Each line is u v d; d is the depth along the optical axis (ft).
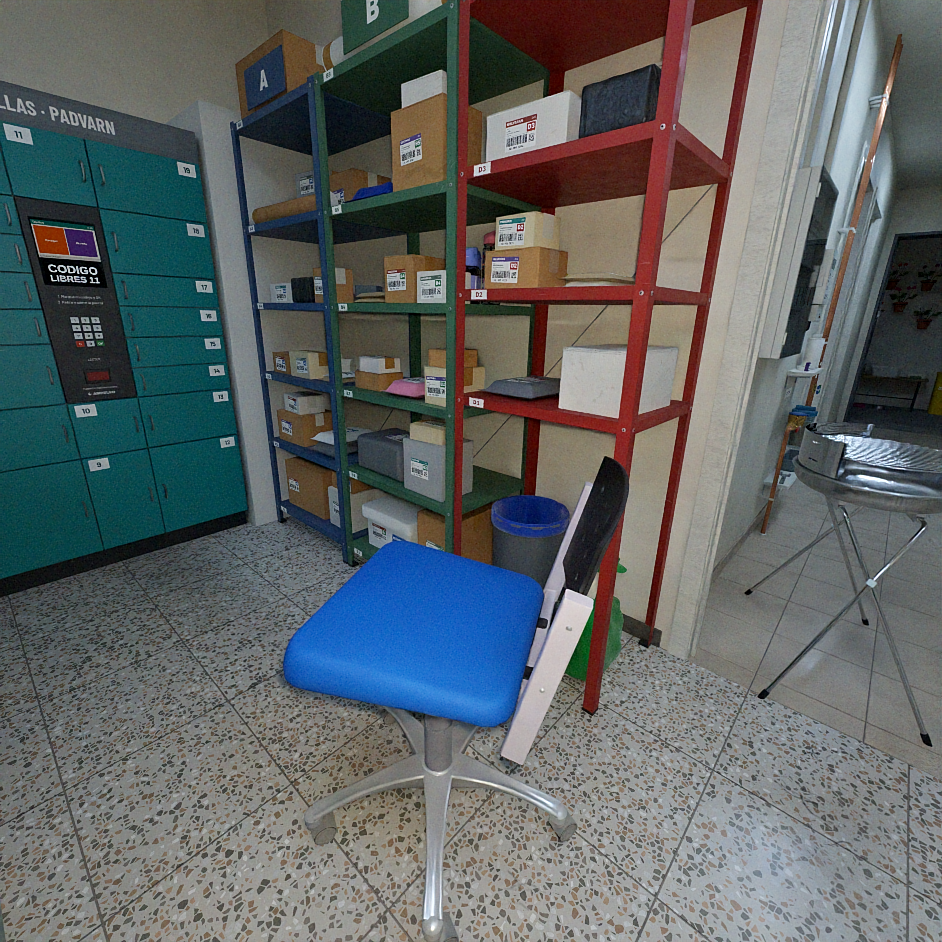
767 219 4.064
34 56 6.284
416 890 3.265
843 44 5.681
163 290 6.855
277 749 4.288
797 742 4.477
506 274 4.503
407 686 2.603
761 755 4.335
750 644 5.815
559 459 6.108
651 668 5.380
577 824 3.712
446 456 5.316
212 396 7.681
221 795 3.873
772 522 9.341
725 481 4.861
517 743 2.397
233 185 7.140
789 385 8.461
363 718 4.635
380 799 3.869
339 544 8.076
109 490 6.923
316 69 6.136
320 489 7.937
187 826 3.636
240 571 7.179
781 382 7.791
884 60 8.081
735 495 7.083
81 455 6.584
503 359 6.357
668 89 3.076
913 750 4.420
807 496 10.768
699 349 4.589
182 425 7.449
